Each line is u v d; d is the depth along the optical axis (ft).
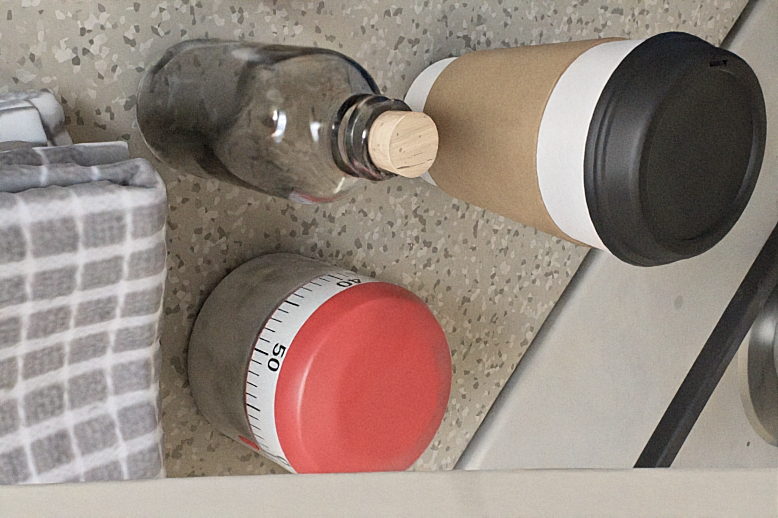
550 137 1.101
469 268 1.431
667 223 1.091
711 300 1.789
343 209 1.295
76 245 0.834
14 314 0.843
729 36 1.729
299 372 1.063
